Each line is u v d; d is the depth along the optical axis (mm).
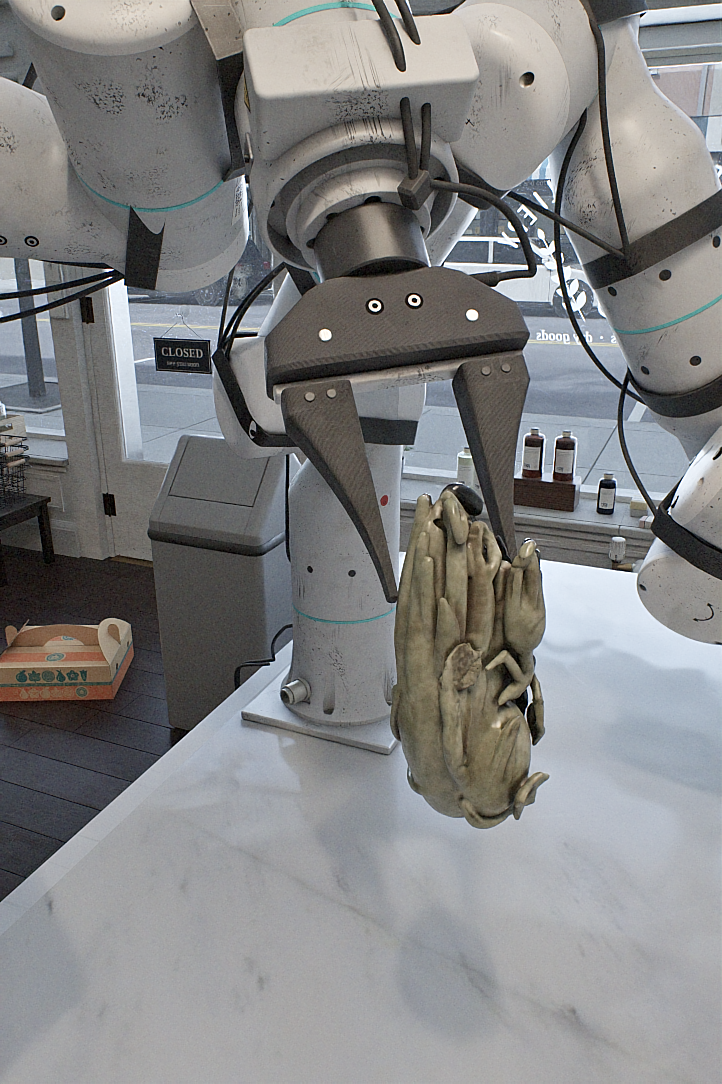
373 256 361
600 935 667
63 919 685
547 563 1417
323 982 626
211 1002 610
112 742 2381
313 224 375
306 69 336
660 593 646
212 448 2237
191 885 720
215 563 2167
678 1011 602
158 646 2934
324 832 783
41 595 3352
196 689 2343
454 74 344
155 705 2567
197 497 2190
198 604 2237
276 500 2145
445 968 638
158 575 2261
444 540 324
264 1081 553
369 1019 597
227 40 375
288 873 733
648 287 575
